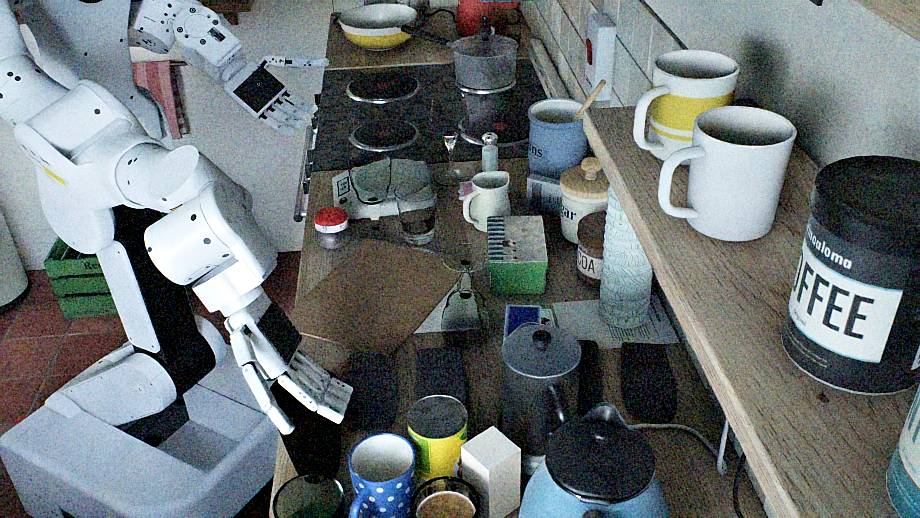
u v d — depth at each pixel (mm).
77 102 1101
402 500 993
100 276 2813
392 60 2347
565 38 2013
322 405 942
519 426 1057
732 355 594
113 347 2759
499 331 1335
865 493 490
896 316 520
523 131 1929
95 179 1056
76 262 2770
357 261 1501
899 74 697
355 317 1363
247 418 2005
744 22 998
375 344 1298
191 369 1794
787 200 771
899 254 494
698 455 1108
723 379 577
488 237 1438
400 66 2312
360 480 970
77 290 2831
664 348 1278
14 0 1242
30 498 1990
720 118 727
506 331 1315
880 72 725
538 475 881
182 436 2112
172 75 2720
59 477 1822
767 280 668
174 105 2739
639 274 1276
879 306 519
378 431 1156
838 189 530
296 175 3034
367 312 1373
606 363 1264
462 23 2450
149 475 1798
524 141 1896
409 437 1042
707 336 613
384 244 1535
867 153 754
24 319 2898
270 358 920
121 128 1099
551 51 2200
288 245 3196
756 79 976
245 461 1867
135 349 1794
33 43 2685
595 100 1613
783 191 785
